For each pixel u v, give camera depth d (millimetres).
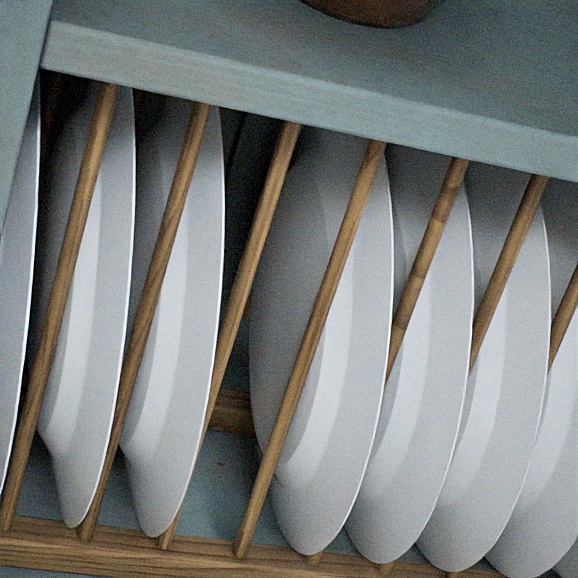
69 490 897
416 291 888
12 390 808
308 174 949
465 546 966
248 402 1093
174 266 858
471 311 873
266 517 1039
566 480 943
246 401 1093
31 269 790
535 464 961
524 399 902
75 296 844
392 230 865
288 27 762
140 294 902
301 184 956
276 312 982
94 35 693
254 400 1014
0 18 676
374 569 1003
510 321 915
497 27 851
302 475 937
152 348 869
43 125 947
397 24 795
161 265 844
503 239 933
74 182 864
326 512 919
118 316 813
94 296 836
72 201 818
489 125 759
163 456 881
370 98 738
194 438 844
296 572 978
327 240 905
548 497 960
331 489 909
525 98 790
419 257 879
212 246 833
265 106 729
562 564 1053
